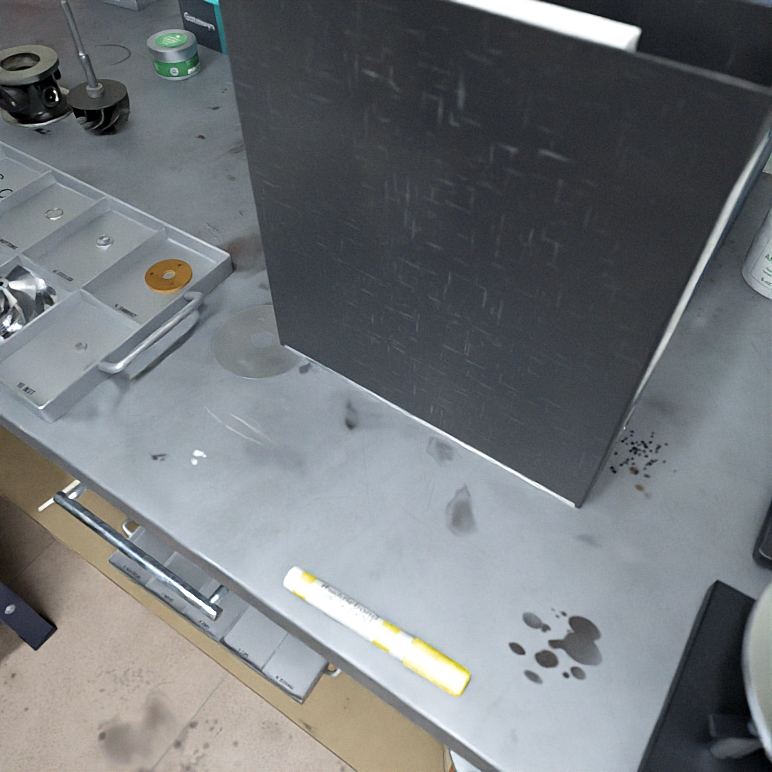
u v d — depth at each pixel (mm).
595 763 394
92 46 945
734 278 650
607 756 396
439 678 409
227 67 908
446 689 409
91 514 625
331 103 375
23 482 1313
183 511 495
